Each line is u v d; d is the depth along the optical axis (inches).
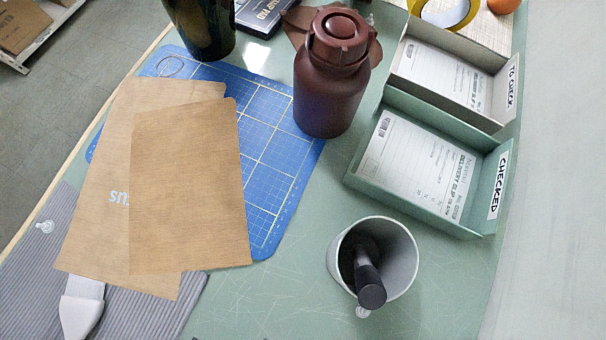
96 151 13.08
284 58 15.36
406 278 8.57
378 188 11.37
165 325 10.57
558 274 8.83
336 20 8.42
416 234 12.32
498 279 11.85
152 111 13.84
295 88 10.94
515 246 11.72
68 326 9.85
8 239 40.42
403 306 11.24
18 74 52.17
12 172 44.51
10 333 10.11
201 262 11.53
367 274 7.88
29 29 49.57
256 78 14.73
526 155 13.64
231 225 12.13
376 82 14.99
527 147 13.79
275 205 12.53
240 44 15.66
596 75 10.68
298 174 13.03
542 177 11.72
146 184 12.57
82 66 52.96
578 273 8.17
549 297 8.77
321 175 13.16
